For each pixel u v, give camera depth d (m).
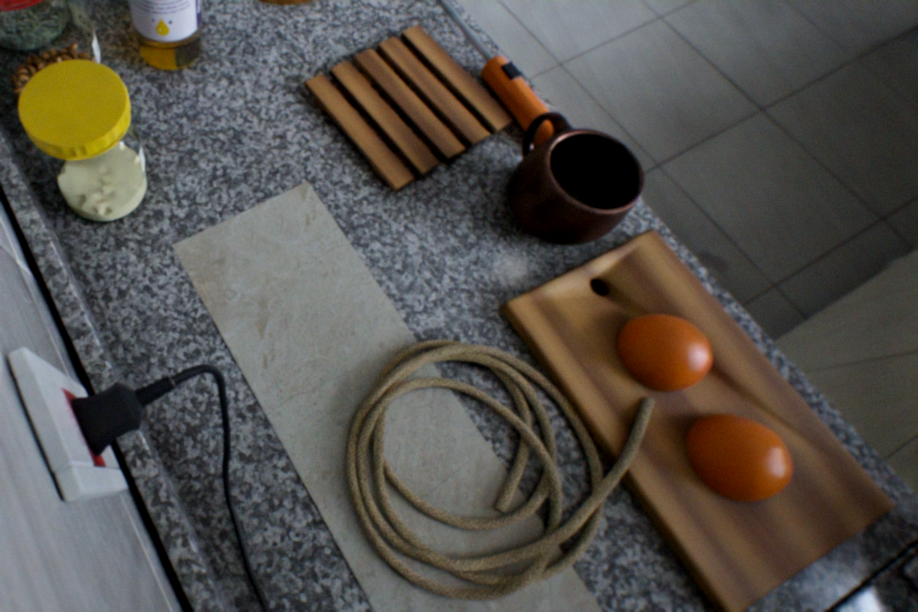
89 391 0.456
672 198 1.609
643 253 0.540
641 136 1.689
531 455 0.484
